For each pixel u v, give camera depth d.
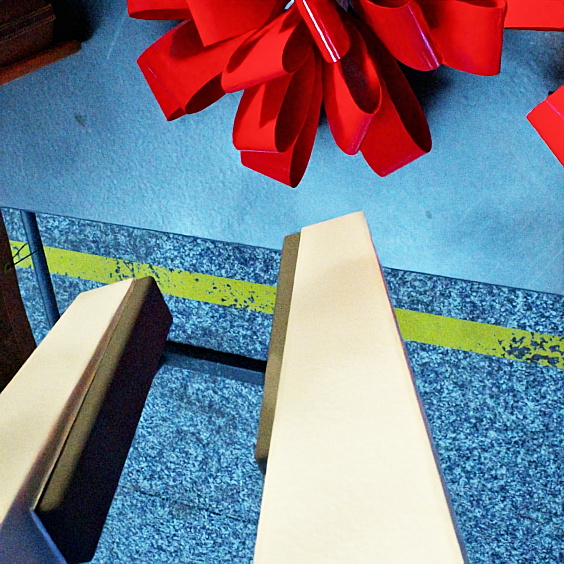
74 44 0.284
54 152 0.325
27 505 0.055
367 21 0.228
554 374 1.326
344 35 0.217
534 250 0.269
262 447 0.053
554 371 1.323
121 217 0.329
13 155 0.334
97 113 0.307
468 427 1.448
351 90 0.247
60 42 0.293
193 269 1.501
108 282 1.601
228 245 1.442
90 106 0.307
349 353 0.056
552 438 1.392
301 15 0.230
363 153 0.256
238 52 0.235
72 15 0.290
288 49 0.236
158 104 0.295
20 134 0.327
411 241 0.285
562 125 0.226
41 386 0.068
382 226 0.286
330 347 0.057
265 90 0.245
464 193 0.268
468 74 0.248
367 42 0.240
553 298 1.257
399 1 0.222
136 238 1.515
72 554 0.057
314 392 0.053
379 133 0.247
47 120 0.318
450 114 0.256
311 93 0.242
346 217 0.078
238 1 0.227
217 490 1.804
